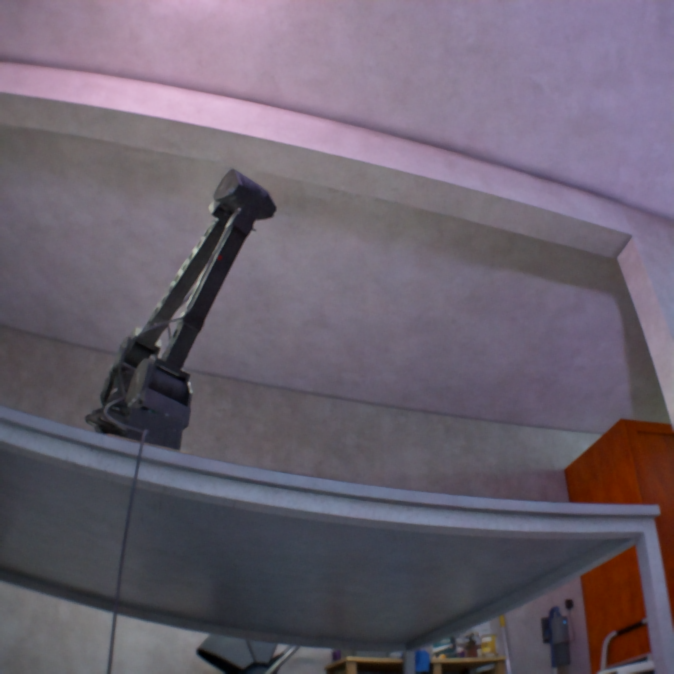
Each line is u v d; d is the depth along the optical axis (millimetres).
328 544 1025
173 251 2611
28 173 2260
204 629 1676
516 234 2561
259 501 817
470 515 906
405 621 1548
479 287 2795
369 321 2961
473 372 3279
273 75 2016
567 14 1839
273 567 1144
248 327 2989
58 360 3015
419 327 2997
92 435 780
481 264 2689
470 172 2192
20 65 1869
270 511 834
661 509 2792
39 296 2820
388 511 870
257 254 2632
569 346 3130
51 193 2346
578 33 1889
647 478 2900
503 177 2241
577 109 2112
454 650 2526
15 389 2798
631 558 2699
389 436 3387
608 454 3164
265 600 1374
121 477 773
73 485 888
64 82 1869
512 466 3484
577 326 3011
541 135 2200
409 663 1801
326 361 3192
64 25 1797
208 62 1965
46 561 1319
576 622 2858
